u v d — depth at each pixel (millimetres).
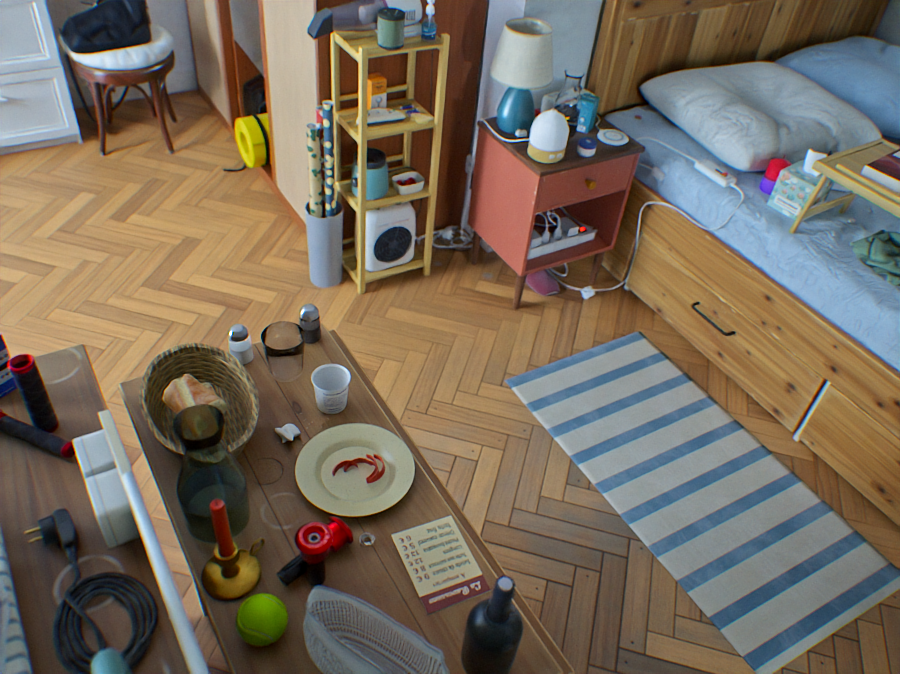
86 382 1231
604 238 2809
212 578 1114
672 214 2561
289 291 2750
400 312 2717
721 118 2503
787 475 2318
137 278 2734
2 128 3146
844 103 2624
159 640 940
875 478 2197
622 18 2561
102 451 1016
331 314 2679
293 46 2515
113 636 939
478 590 1144
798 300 2250
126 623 952
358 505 1219
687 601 1991
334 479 1263
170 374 1351
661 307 2749
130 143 3387
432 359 2559
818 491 2289
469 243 3051
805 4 2984
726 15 2806
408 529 1209
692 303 2576
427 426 2346
